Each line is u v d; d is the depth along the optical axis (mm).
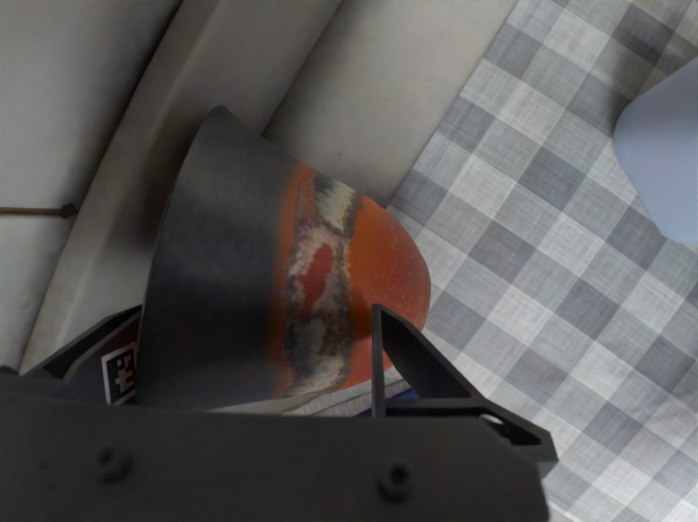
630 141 156
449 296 197
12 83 99
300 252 116
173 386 109
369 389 208
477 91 185
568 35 174
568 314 187
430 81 190
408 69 191
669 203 151
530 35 177
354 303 123
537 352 192
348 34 195
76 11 103
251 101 178
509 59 180
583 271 184
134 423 52
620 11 167
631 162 162
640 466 186
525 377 194
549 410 193
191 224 100
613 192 177
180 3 135
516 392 195
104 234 143
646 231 176
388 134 197
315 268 117
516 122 183
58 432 50
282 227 115
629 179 172
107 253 150
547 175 183
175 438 50
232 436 50
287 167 130
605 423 188
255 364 117
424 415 89
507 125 184
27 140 114
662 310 177
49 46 102
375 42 193
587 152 178
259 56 162
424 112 192
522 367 194
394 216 199
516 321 192
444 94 189
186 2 127
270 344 115
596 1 169
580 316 186
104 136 142
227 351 110
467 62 186
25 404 54
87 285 149
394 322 111
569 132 178
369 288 125
